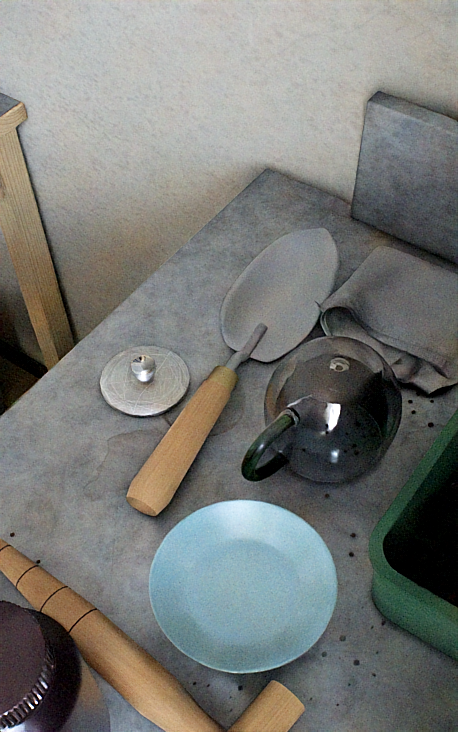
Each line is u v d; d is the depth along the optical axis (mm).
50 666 375
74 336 1410
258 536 572
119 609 548
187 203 959
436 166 666
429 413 638
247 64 757
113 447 622
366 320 660
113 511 591
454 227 700
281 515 568
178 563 558
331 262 713
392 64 669
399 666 526
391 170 696
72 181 1067
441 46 632
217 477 606
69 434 629
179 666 526
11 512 591
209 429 606
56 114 983
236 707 512
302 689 518
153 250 1072
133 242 1087
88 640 510
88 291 1261
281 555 566
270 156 824
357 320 655
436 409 640
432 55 642
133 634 539
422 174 680
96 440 625
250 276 696
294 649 516
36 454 619
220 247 744
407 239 742
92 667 512
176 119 866
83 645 510
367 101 661
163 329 688
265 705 489
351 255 737
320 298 689
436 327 666
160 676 498
